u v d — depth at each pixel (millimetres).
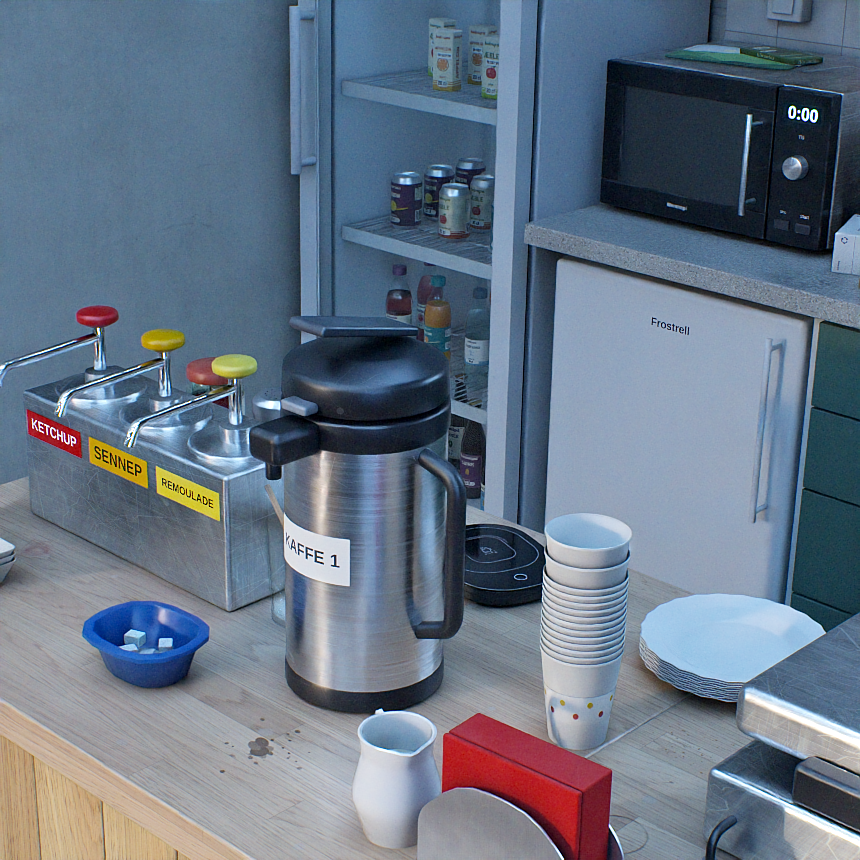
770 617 1709
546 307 3436
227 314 3724
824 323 2886
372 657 1558
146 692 1609
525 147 3260
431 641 1589
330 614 1547
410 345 1529
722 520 3155
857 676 1387
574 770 1261
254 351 3810
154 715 1571
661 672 1617
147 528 1821
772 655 1653
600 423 3299
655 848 1394
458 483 1487
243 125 3616
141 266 3518
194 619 1650
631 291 3166
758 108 3065
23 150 3241
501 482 3493
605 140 3314
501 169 3280
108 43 3316
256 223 3715
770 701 1356
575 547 1450
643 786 1478
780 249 3118
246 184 3665
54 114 3270
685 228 3245
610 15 3340
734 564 3161
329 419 1485
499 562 1831
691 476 3179
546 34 3217
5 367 1825
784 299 2903
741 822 1365
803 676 1385
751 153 3095
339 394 1468
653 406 3199
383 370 1481
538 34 3218
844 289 2889
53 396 1907
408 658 1572
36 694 1602
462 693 1619
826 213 3038
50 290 3370
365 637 1550
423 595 1561
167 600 1784
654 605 1795
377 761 1358
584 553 1451
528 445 3514
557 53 3255
